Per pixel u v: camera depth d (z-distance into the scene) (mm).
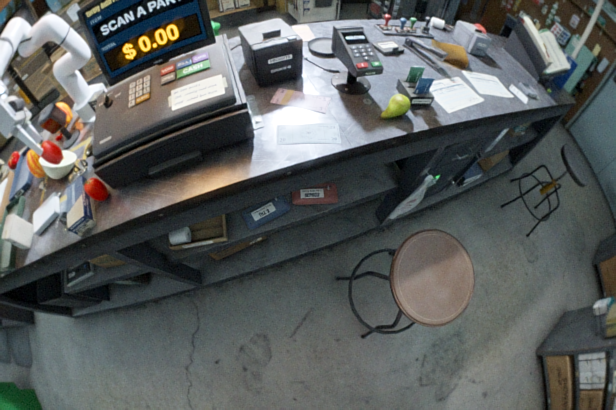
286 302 1335
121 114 436
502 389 949
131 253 689
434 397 1022
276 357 1195
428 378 1086
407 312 662
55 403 798
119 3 331
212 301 1334
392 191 1111
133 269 915
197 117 461
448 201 1591
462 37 813
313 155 547
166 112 441
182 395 1061
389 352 1184
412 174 951
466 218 1529
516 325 1149
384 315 1283
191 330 1252
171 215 538
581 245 1335
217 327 1266
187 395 1065
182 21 449
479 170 1473
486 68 780
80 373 1011
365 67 531
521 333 1113
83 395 927
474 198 1599
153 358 1154
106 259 823
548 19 1460
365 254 1448
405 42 773
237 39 814
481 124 663
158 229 582
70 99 2241
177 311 1299
